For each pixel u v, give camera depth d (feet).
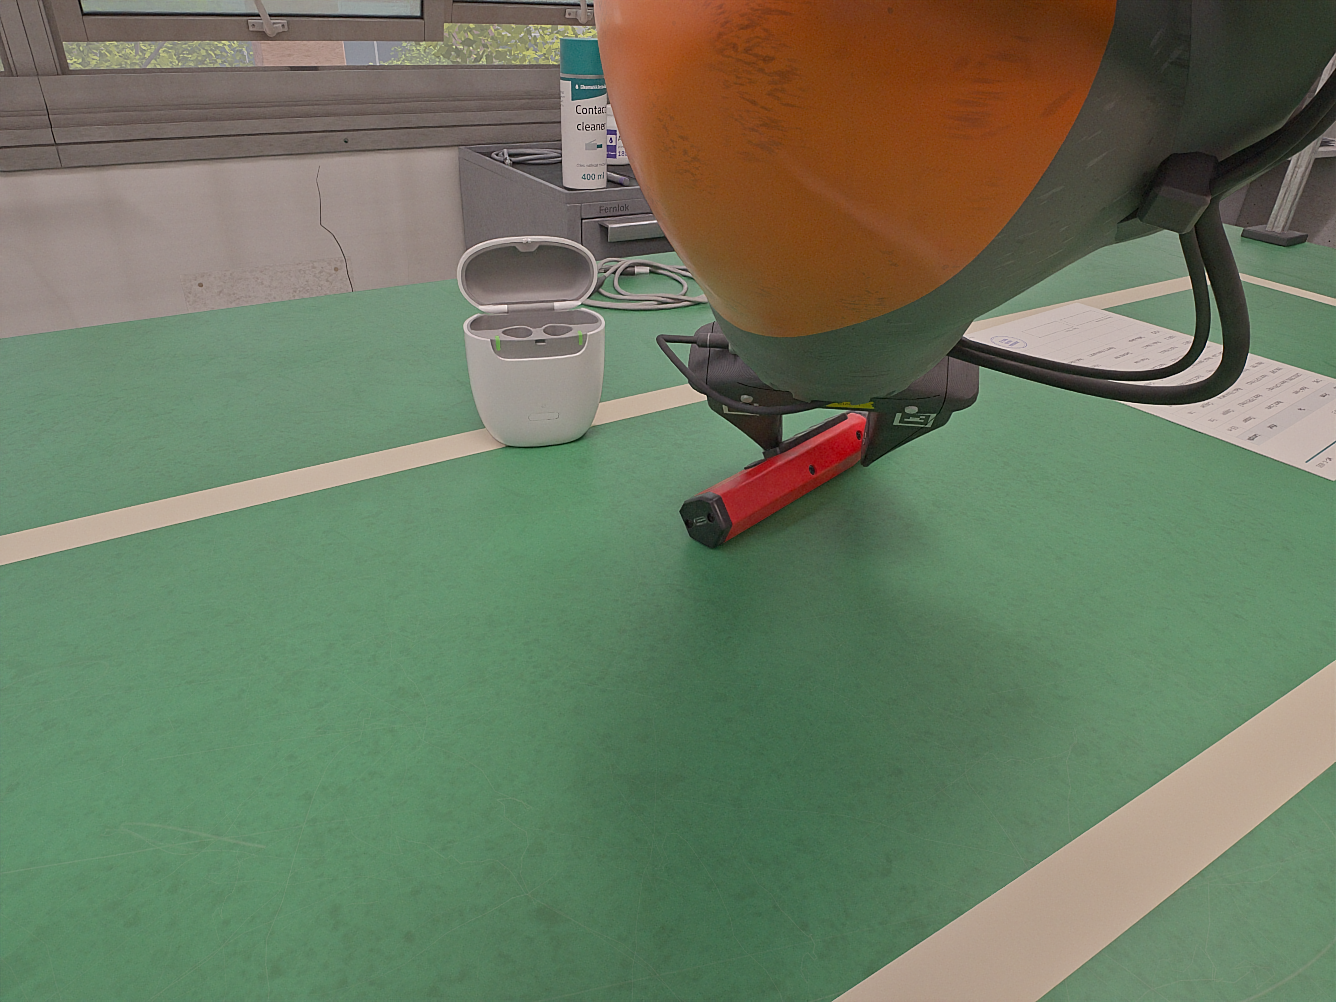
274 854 0.892
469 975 0.789
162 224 4.422
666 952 0.816
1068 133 0.571
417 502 1.523
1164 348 2.388
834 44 0.502
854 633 1.247
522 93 5.184
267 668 1.137
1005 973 0.807
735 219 0.622
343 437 1.733
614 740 1.050
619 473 1.643
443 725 1.061
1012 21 0.514
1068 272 3.082
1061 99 0.553
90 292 4.390
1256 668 1.208
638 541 1.439
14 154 3.954
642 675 1.154
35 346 2.111
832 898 0.872
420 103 4.865
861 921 0.851
